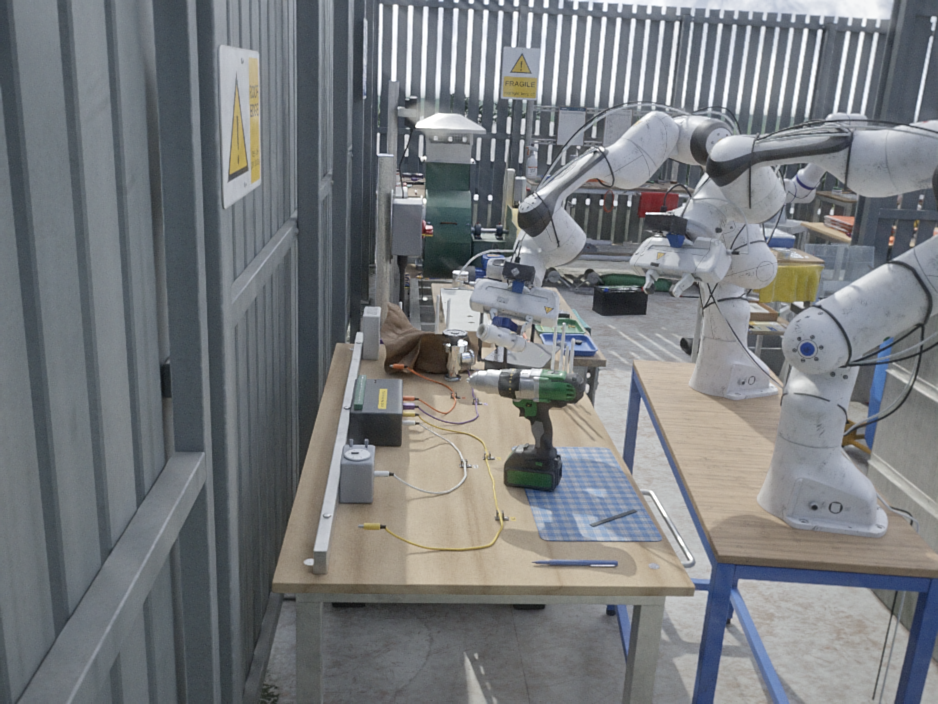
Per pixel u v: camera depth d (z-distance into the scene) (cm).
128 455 95.3
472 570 139.4
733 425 204.0
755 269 208.0
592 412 210.1
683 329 604.1
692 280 166.4
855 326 144.7
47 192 71.6
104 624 78.1
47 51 70.7
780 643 261.5
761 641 239.1
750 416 210.3
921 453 269.7
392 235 254.0
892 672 250.8
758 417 209.9
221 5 109.1
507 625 263.3
